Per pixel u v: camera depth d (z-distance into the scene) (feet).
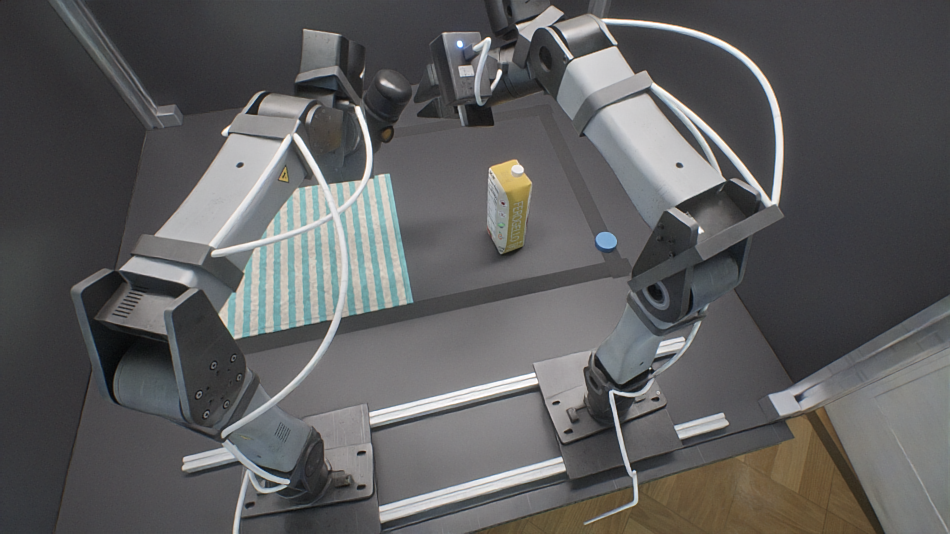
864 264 2.072
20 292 2.240
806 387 2.374
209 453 2.302
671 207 1.220
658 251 1.310
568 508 4.499
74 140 2.831
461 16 3.697
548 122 3.841
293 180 1.417
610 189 3.438
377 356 2.673
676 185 1.243
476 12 3.700
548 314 2.848
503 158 3.596
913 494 4.102
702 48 2.825
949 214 1.707
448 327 2.785
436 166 3.533
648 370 2.071
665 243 1.268
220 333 1.181
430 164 3.544
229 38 3.401
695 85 2.956
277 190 1.344
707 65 2.811
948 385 3.744
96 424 2.432
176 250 1.107
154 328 1.062
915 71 1.724
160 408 1.137
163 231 1.176
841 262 2.183
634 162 1.299
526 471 2.287
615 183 3.473
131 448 2.370
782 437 2.477
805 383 2.375
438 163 3.552
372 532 2.111
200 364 1.129
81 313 1.053
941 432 3.823
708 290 1.345
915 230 1.833
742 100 2.590
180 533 2.167
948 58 1.616
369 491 2.175
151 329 1.061
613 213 3.309
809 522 4.475
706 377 2.644
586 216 3.287
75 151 2.821
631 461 2.303
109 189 3.072
